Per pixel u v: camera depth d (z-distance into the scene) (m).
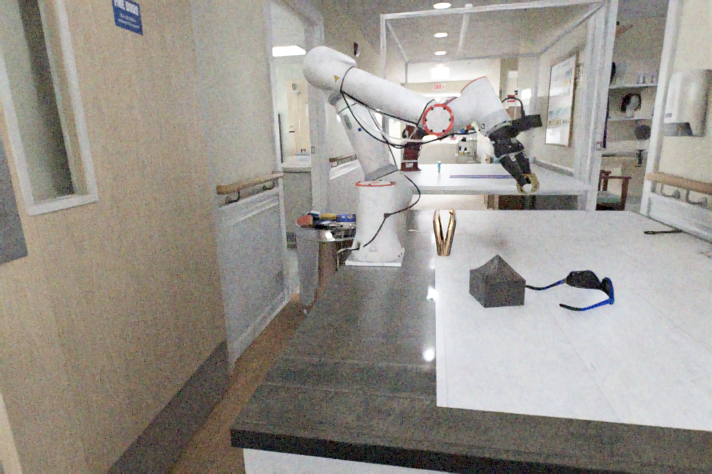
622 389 0.584
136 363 1.269
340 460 0.523
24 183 0.892
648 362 0.648
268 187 2.584
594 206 3.163
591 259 1.160
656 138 2.016
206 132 1.780
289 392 0.600
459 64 8.389
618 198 4.055
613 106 5.464
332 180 4.158
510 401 0.565
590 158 2.518
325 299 0.934
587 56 2.993
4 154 0.850
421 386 0.606
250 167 2.329
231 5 2.081
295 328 2.512
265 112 2.517
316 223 2.381
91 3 1.085
